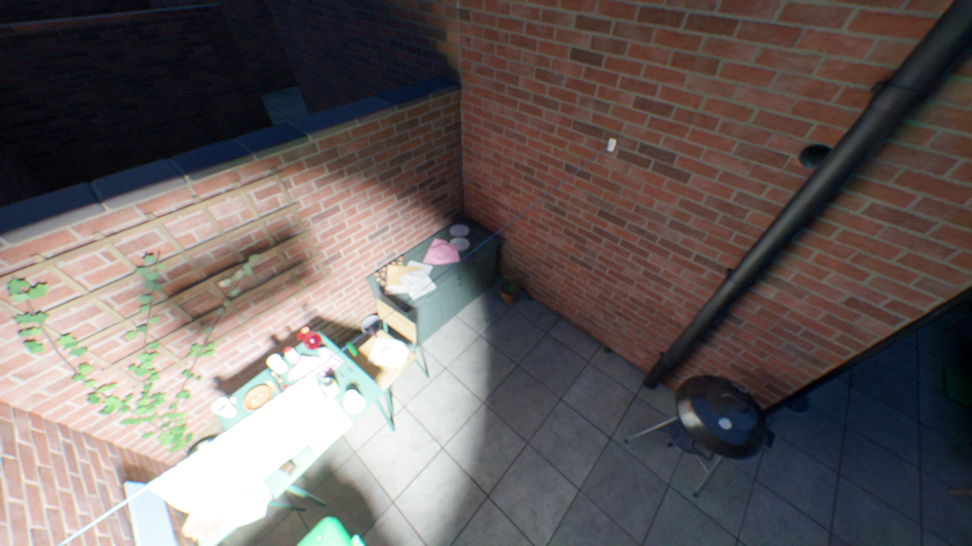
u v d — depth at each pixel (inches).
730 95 60.36
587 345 122.71
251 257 78.85
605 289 107.21
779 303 73.96
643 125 73.00
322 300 103.67
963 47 40.04
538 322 129.28
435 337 123.50
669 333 99.43
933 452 99.98
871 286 61.51
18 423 59.19
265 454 41.82
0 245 50.16
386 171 97.53
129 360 70.84
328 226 92.09
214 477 36.54
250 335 90.76
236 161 67.46
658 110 69.41
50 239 54.19
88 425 72.09
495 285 141.85
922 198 51.55
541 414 105.04
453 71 100.83
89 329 63.90
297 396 40.68
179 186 62.68
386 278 111.38
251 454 39.70
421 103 94.31
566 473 93.94
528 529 85.09
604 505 88.95
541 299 134.00
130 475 75.24
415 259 117.91
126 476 73.73
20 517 48.65
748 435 69.57
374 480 91.72
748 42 55.18
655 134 72.35
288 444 44.31
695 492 90.14
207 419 93.84
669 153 72.46
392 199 104.57
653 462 96.36
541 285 129.07
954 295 54.89
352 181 90.68
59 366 63.23
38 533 49.15
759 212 67.17
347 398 75.15
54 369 62.95
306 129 76.62
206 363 85.25
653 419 104.79
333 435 73.10
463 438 99.64
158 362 76.43
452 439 99.36
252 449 39.54
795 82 53.94
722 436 70.14
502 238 129.51
